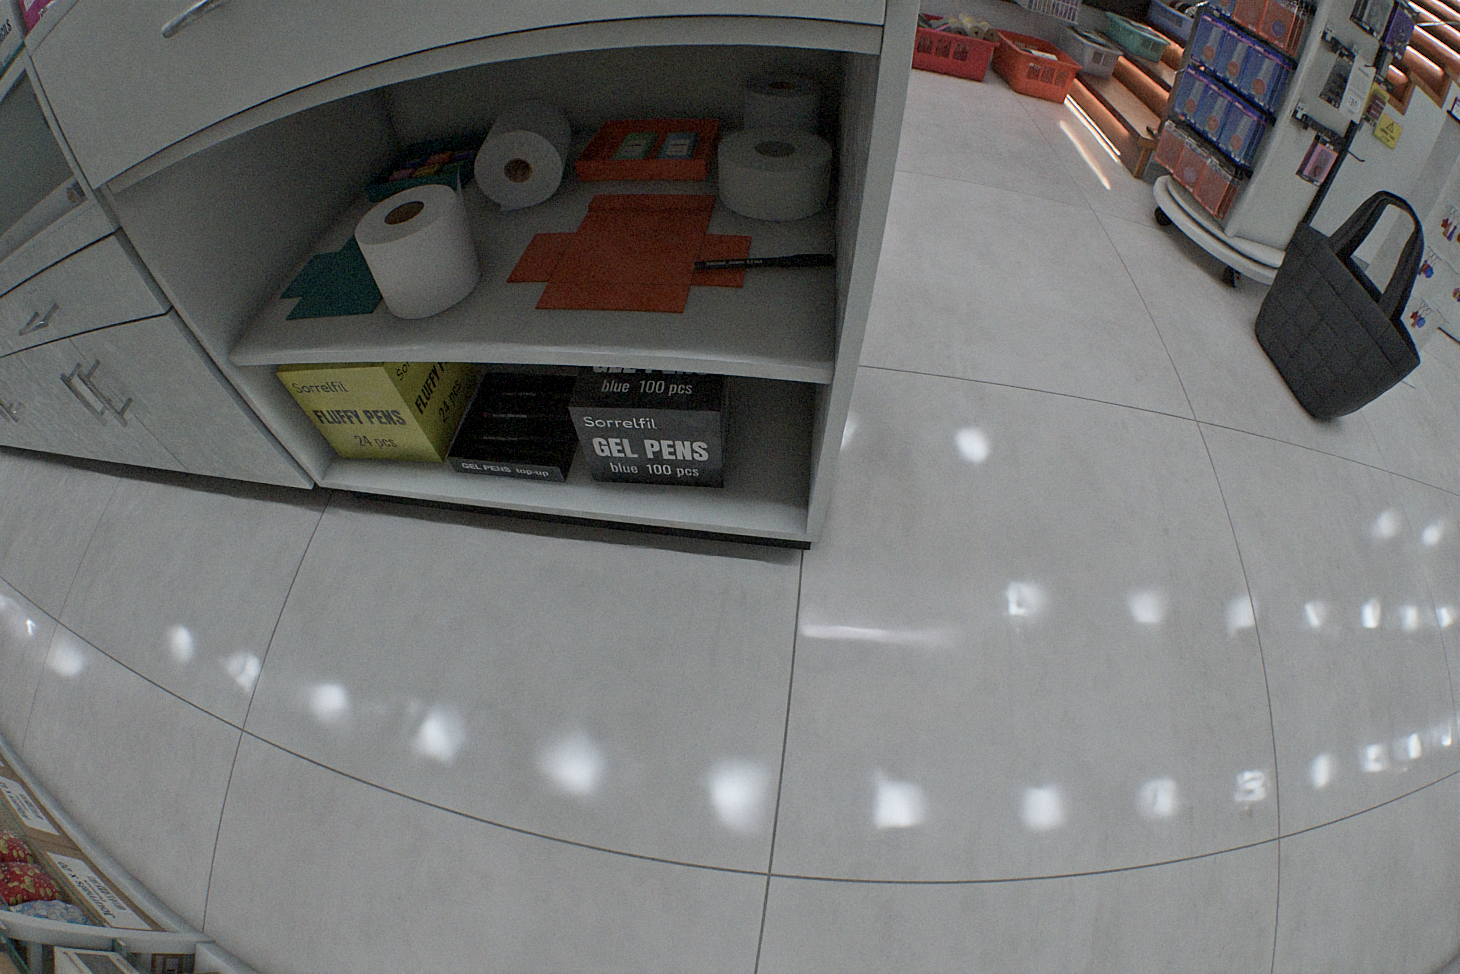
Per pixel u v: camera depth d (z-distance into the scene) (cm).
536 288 57.2
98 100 21.6
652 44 27.2
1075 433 92.5
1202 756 62.5
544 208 66.2
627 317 54.0
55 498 92.8
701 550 82.7
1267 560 77.8
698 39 26.8
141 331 49.4
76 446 83.5
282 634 75.9
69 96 19.8
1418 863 40.7
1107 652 72.2
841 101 60.3
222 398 60.8
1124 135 152.9
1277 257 109.2
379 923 55.0
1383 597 70.9
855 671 73.1
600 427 67.3
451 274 53.8
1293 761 59.1
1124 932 51.5
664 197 64.6
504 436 80.2
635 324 53.5
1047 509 84.7
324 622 77.1
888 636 75.4
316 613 77.9
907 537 82.9
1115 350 104.0
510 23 24.5
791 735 69.1
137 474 94.7
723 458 73.3
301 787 63.8
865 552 81.9
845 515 85.1
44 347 52.1
